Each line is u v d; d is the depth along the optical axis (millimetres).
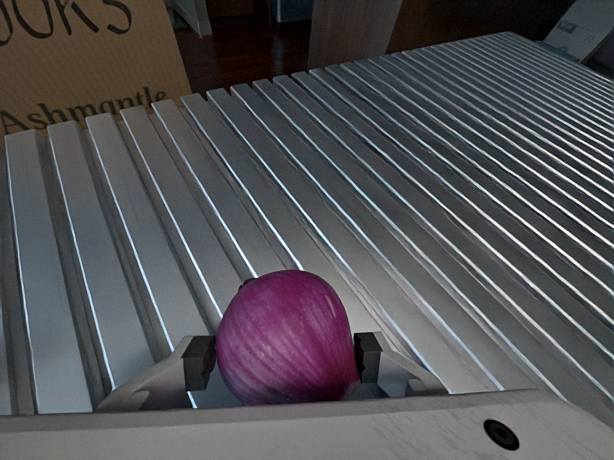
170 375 94
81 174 193
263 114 271
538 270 201
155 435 60
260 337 95
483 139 310
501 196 248
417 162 266
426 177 248
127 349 133
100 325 137
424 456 58
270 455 57
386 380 106
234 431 62
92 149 225
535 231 228
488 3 1400
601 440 63
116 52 267
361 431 64
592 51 1664
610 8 1484
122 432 60
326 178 228
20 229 162
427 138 288
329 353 100
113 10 242
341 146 266
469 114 338
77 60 255
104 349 131
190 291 155
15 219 165
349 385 101
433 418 68
